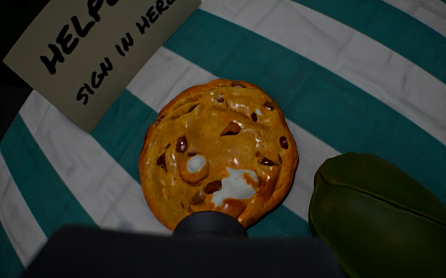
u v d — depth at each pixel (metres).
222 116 0.190
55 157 0.239
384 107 0.189
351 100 0.196
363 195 0.118
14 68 0.175
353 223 0.118
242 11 0.245
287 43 0.223
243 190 0.173
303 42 0.221
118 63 0.232
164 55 0.246
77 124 0.245
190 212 0.181
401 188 0.116
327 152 0.189
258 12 0.240
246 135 0.184
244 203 0.175
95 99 0.230
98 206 0.212
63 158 0.236
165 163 0.191
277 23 0.232
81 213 0.214
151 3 0.229
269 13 0.238
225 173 0.178
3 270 0.214
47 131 0.252
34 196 0.231
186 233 0.090
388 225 0.111
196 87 0.211
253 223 0.180
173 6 0.243
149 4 0.228
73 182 0.225
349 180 0.124
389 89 0.192
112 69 0.230
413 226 0.108
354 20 0.218
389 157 0.177
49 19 0.180
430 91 0.184
